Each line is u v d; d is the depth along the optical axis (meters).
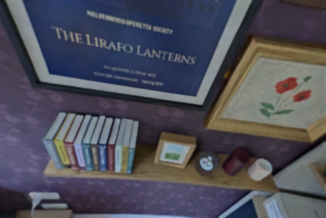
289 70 0.530
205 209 1.443
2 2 0.401
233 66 0.520
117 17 0.424
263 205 1.037
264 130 0.703
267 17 0.440
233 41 0.456
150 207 1.407
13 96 0.607
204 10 0.414
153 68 0.517
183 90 0.575
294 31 0.465
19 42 0.456
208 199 1.296
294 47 0.458
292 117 0.671
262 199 1.058
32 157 0.867
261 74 0.537
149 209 1.439
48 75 0.537
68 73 0.530
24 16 0.429
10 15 0.424
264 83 0.561
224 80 0.564
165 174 0.745
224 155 0.866
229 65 0.499
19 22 0.438
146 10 0.413
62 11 0.418
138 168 0.740
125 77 0.539
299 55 0.482
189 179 0.752
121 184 1.109
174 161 0.768
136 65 0.510
